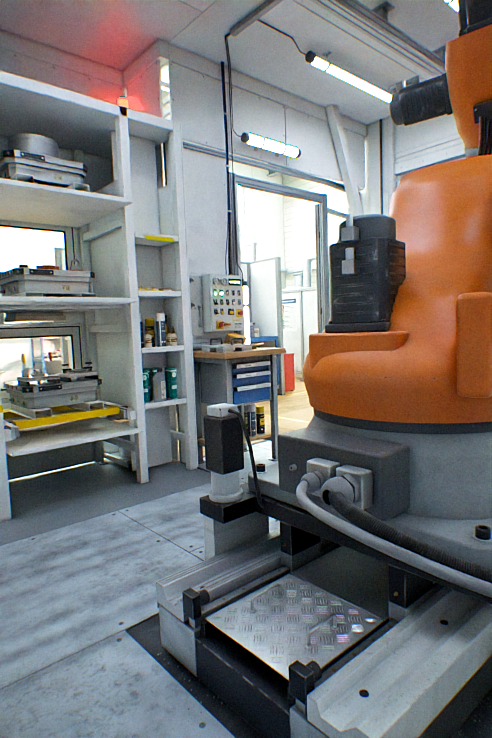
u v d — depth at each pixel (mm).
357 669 1120
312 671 1063
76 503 2921
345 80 3921
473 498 1339
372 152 5057
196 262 3753
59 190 2697
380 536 1057
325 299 4763
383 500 1293
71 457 3685
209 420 1698
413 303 1520
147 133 3330
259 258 11500
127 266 3126
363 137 5069
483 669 1266
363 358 1479
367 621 1346
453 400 1355
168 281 3507
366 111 4757
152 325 3442
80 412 3039
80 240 3644
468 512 1330
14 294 2950
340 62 3842
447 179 1851
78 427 3401
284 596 1485
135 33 3366
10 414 3190
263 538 1802
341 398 1528
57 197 2807
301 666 1079
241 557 1694
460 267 1593
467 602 1410
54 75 3511
